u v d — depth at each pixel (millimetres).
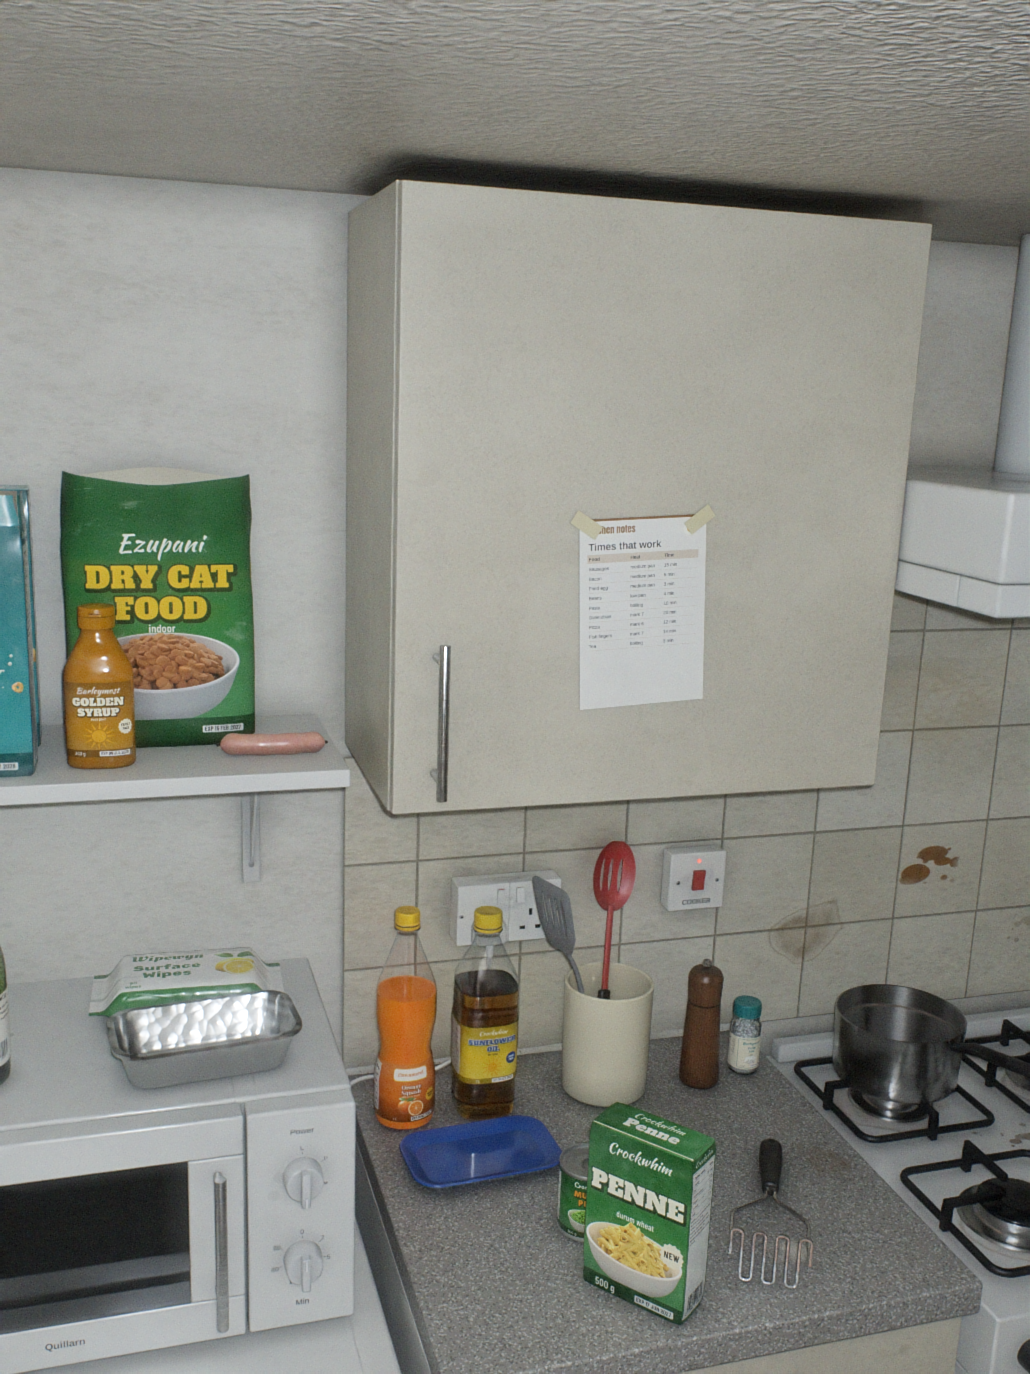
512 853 1794
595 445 1382
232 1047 1351
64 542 1428
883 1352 1430
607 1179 1352
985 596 1375
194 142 1232
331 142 1205
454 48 850
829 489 1475
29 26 835
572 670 1434
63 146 1281
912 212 1516
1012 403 1704
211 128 1159
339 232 1545
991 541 1363
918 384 1815
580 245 1329
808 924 1965
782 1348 1353
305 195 1525
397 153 1251
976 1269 1519
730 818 1881
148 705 1475
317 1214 1355
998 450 1736
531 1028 1865
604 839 1829
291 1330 1392
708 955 1925
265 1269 1352
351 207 1543
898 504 1505
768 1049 2003
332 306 1563
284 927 1727
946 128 1042
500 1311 1345
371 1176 1600
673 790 1506
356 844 1723
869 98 948
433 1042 1825
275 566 1614
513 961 1832
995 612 1361
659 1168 1312
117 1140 1272
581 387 1363
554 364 1349
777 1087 1801
